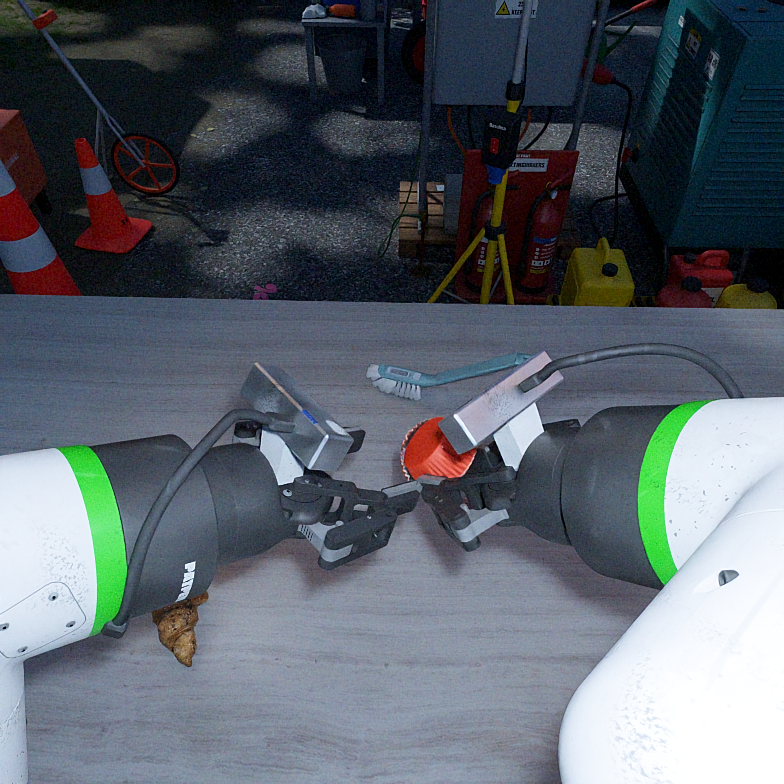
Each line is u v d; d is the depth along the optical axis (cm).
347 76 395.8
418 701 72.5
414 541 86.7
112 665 75.1
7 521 28.8
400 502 45.1
